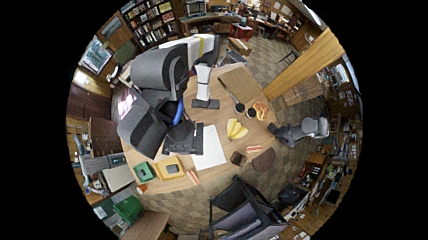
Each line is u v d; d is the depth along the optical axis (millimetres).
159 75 67
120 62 829
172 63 70
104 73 677
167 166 503
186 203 1137
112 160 528
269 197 1181
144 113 77
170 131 153
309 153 1331
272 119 611
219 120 594
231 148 575
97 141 479
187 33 1148
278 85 467
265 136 593
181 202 1135
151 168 529
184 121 170
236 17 913
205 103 460
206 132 574
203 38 132
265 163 803
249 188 1040
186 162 552
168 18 654
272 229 192
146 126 82
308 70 196
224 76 592
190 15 718
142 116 74
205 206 1145
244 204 581
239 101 569
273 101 1427
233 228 512
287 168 1277
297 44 1623
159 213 981
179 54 78
